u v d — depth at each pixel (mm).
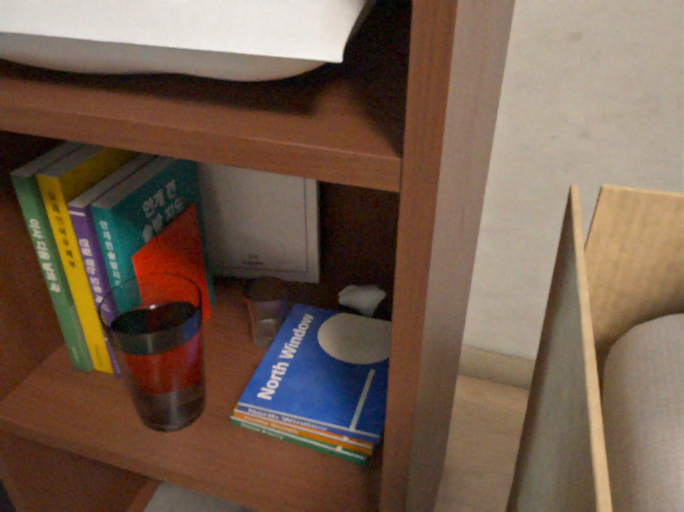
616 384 298
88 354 582
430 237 299
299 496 478
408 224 299
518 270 942
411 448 387
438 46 250
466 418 997
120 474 775
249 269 715
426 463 545
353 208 721
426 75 257
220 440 523
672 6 698
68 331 562
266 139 303
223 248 702
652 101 756
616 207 318
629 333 316
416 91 263
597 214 322
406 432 379
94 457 527
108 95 355
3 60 411
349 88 369
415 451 418
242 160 313
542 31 754
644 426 262
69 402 559
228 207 671
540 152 834
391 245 731
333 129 314
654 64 735
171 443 521
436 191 285
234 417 536
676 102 749
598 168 820
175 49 298
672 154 781
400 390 362
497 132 839
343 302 652
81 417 545
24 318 570
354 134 309
